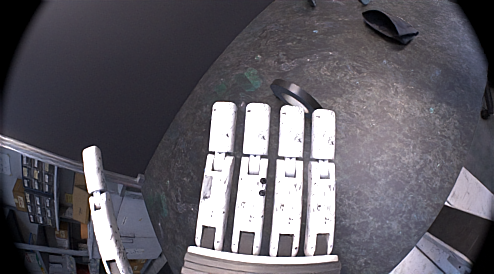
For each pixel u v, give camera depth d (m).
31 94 0.192
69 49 0.230
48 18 0.133
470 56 0.113
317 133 0.098
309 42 0.376
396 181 0.209
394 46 0.243
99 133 0.441
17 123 0.179
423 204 0.166
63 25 0.177
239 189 0.094
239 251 0.080
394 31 0.230
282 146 0.099
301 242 0.273
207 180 0.096
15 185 0.404
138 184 0.631
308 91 0.346
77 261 1.192
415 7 0.200
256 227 0.085
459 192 0.262
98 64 0.325
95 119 0.407
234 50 0.533
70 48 0.231
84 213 0.737
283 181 0.094
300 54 0.382
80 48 0.255
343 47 0.319
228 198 0.098
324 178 0.099
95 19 0.237
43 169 0.565
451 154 0.146
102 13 0.240
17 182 0.430
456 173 0.133
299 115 0.098
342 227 0.242
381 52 0.262
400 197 0.197
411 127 0.208
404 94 0.223
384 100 0.248
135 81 0.442
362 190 0.241
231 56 0.530
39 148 0.272
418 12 0.196
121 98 0.440
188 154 0.505
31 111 0.210
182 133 0.553
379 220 0.208
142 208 1.021
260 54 0.457
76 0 0.162
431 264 0.253
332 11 0.358
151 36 0.387
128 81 0.426
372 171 0.239
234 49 0.535
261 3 0.503
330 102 0.313
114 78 0.387
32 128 0.230
